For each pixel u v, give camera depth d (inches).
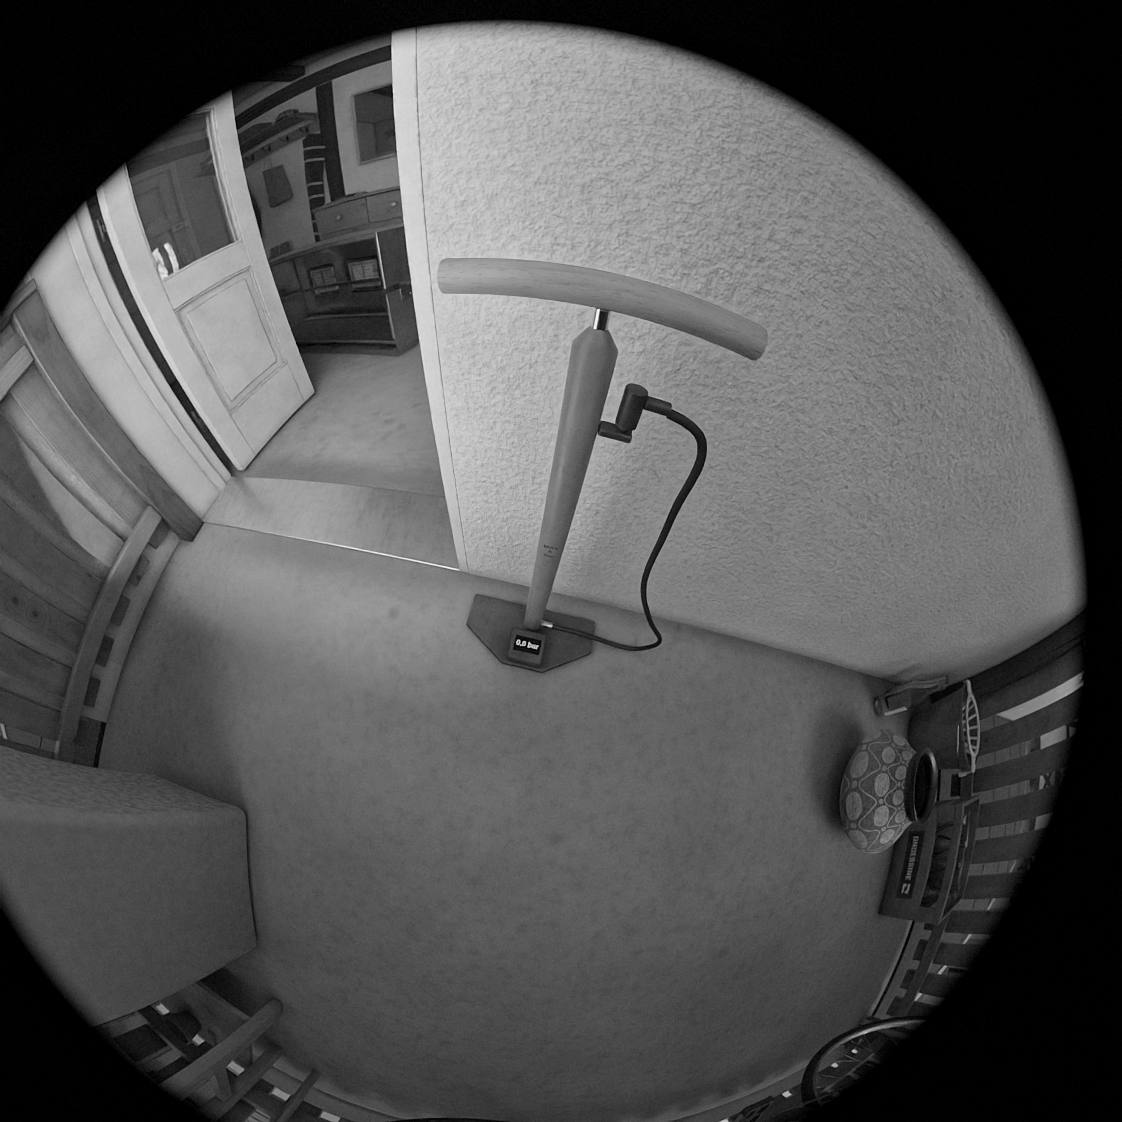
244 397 30.07
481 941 16.99
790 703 24.14
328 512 31.40
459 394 13.27
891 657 20.29
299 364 36.10
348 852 19.39
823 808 19.63
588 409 8.67
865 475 9.11
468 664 25.62
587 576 24.69
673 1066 8.87
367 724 23.49
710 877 18.46
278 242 50.04
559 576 25.71
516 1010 14.06
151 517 23.79
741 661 25.88
